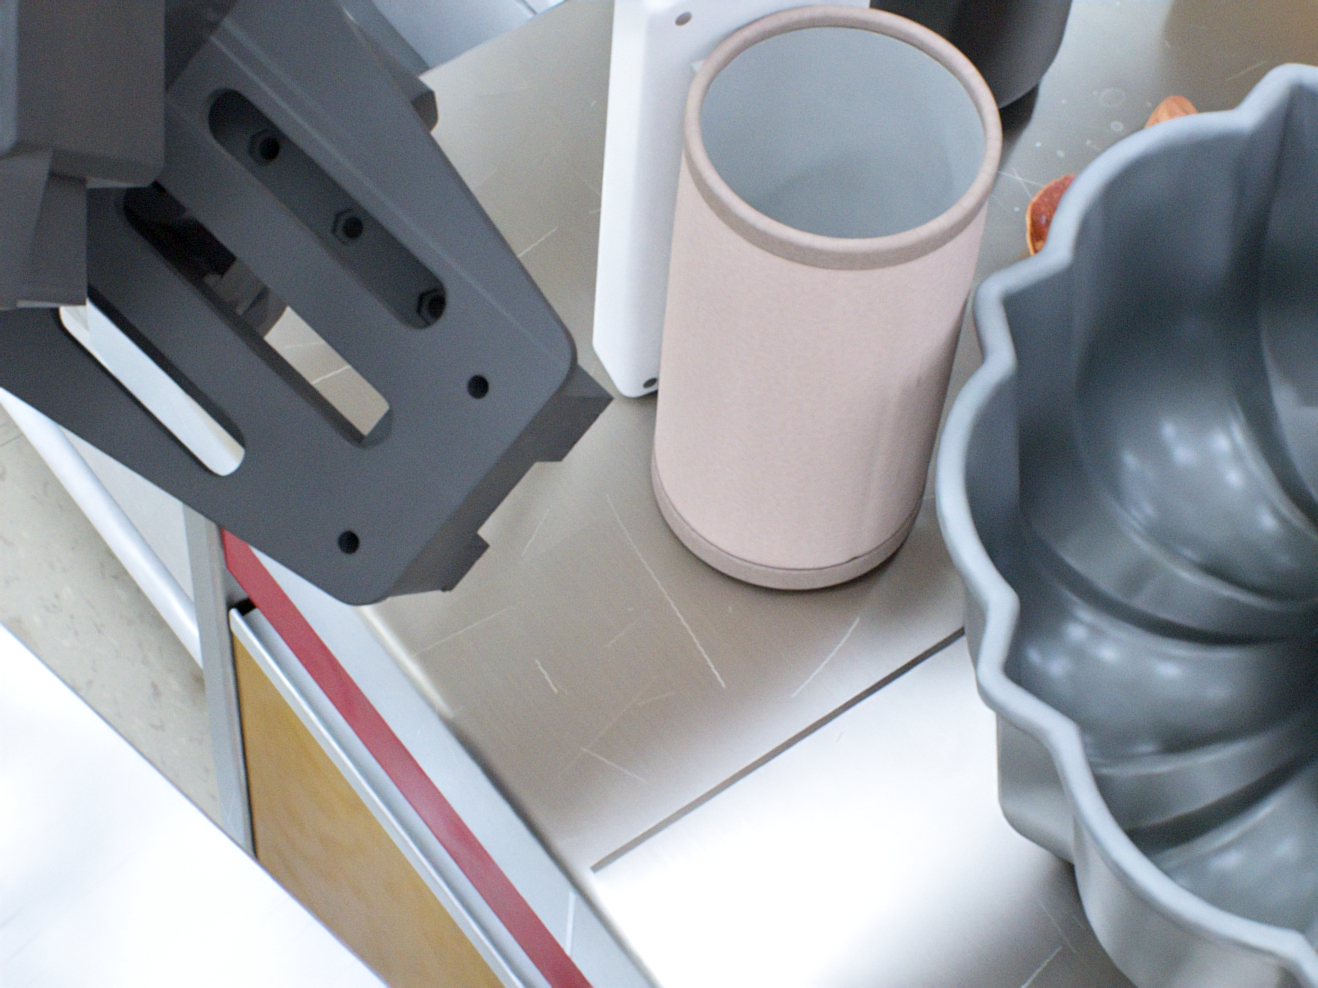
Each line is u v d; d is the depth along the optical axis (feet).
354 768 3.059
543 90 2.811
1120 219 2.435
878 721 2.478
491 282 1.220
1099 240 2.424
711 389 2.358
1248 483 2.589
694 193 2.230
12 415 5.476
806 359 2.274
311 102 1.241
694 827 2.418
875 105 2.355
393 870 3.110
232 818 3.561
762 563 2.508
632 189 2.400
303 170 1.294
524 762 2.441
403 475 1.232
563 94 2.809
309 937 2.810
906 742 2.469
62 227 1.091
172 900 2.822
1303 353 2.621
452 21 3.421
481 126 2.784
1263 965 2.093
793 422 2.340
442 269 1.226
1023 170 2.789
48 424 5.444
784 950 2.366
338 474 1.240
